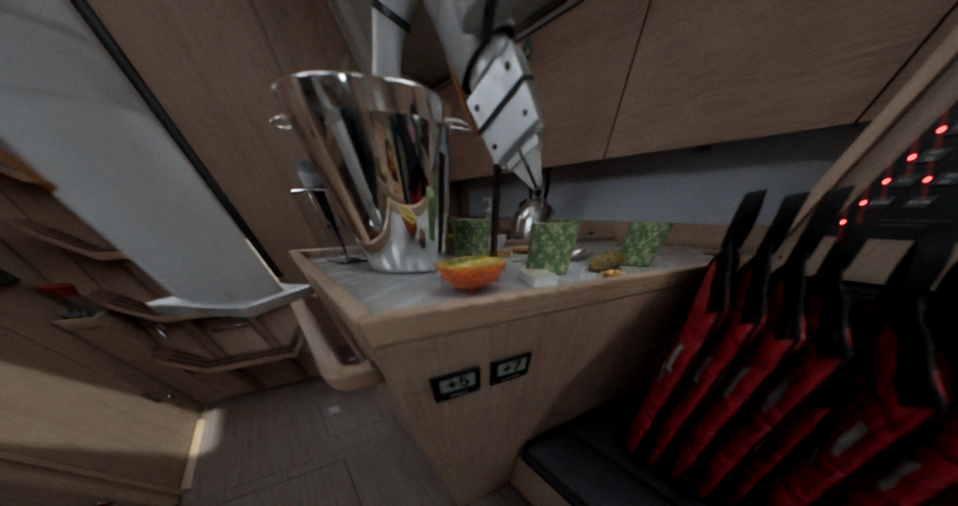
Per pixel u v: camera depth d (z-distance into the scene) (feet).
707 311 0.918
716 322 0.899
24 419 2.176
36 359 2.540
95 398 2.833
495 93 0.885
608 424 2.226
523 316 0.890
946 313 0.730
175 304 0.767
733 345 0.901
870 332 0.868
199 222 0.651
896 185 1.176
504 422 1.572
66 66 0.444
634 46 1.951
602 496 1.674
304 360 4.792
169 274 0.703
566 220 1.726
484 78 0.866
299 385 4.993
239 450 3.634
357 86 0.758
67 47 0.440
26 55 0.417
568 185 3.352
